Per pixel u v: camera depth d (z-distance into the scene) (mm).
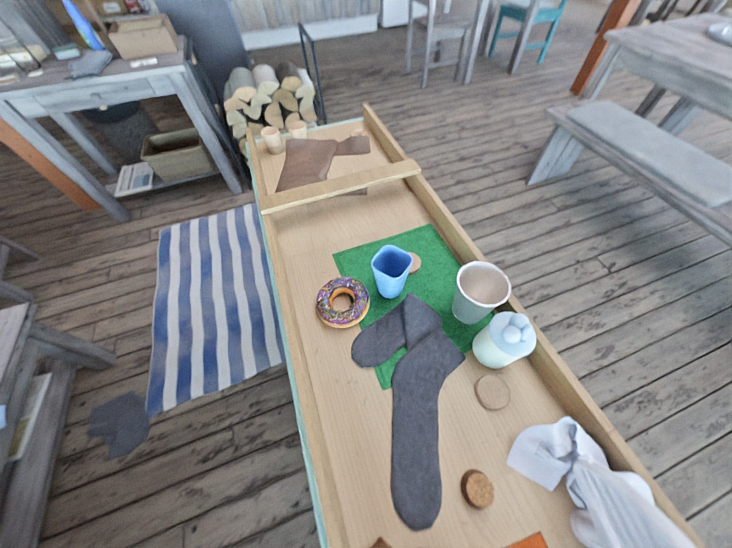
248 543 911
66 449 1072
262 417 1122
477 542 356
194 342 1299
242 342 1296
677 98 2565
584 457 349
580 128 1475
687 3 3558
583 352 1246
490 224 1705
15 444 967
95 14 3847
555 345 1267
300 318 540
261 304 1411
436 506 370
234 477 1012
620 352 1243
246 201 1869
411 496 376
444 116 2460
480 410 442
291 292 574
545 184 1908
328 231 670
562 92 2676
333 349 503
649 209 1751
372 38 3648
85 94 1276
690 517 930
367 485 391
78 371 1243
